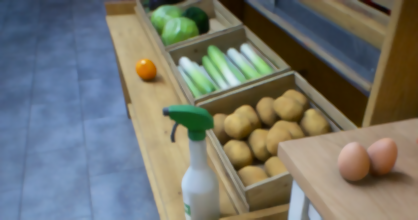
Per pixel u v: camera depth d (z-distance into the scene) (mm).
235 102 1078
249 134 966
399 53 651
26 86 2617
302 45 1597
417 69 687
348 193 514
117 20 1891
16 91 2557
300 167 555
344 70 768
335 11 789
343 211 487
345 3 781
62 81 2696
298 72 1577
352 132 634
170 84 1373
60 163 1978
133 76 1412
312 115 969
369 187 526
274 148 879
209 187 776
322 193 512
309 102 1060
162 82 1383
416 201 507
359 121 1370
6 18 3672
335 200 502
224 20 1599
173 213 872
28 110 2374
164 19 1514
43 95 2529
